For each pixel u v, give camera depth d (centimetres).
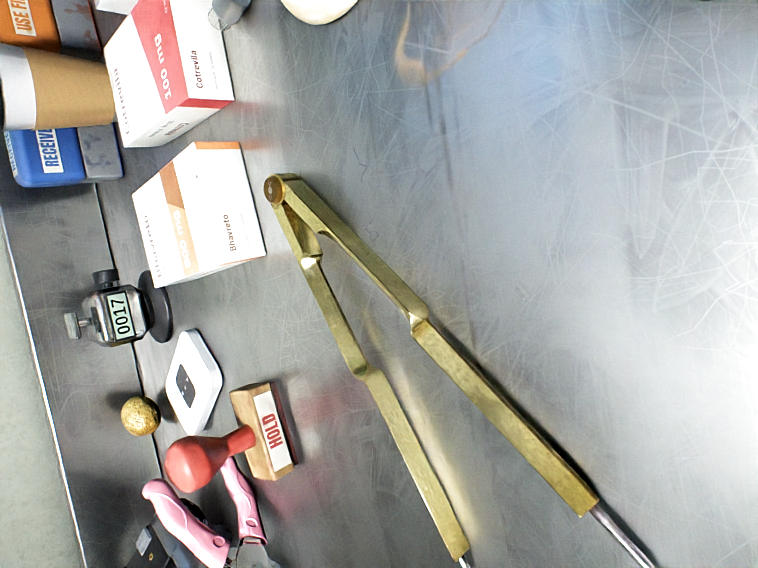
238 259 29.4
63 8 42.7
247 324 34.2
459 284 20.6
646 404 16.0
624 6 14.4
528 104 17.1
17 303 48.5
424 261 21.7
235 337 35.9
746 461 14.3
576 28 15.5
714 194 13.7
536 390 18.9
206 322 39.0
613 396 16.8
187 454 28.1
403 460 25.1
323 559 32.6
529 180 17.5
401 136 21.4
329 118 24.4
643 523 16.8
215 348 38.6
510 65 17.3
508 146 17.9
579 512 17.0
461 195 19.7
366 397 26.3
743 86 12.8
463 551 22.3
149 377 51.5
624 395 16.5
